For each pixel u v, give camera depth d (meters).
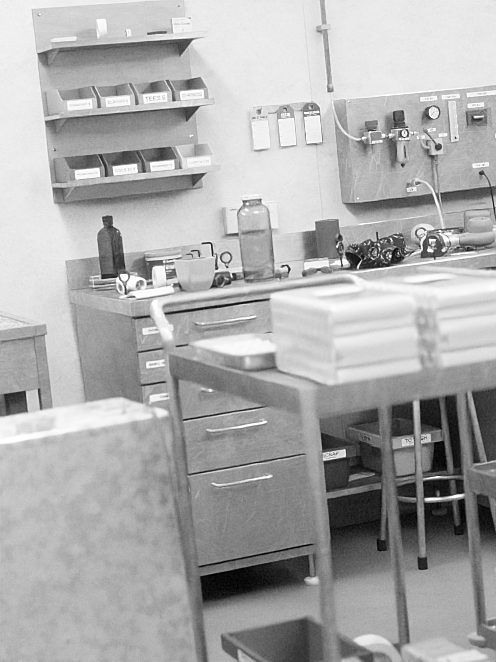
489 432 4.842
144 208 4.993
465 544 4.899
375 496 5.363
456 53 5.350
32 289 4.881
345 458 4.903
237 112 5.082
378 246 4.590
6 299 4.854
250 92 5.093
